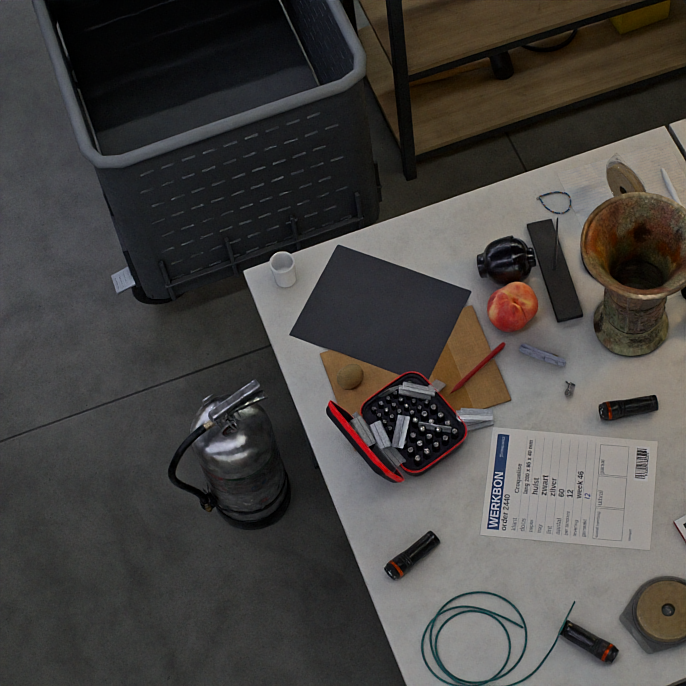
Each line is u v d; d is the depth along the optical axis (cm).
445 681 259.3
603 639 257.8
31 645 358.9
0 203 418.4
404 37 356.4
